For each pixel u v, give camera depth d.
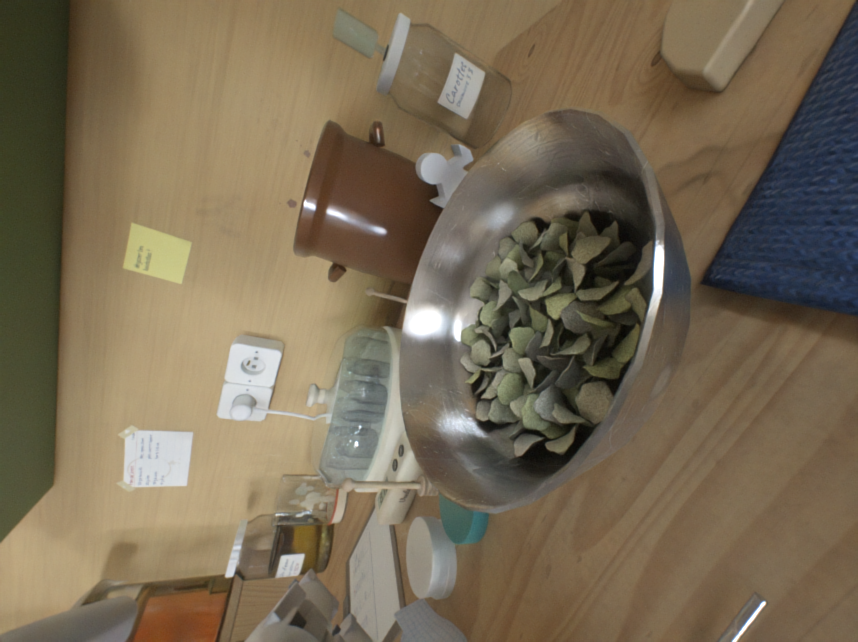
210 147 0.447
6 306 0.380
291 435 0.678
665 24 0.196
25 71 0.330
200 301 0.521
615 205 0.179
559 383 0.177
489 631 0.231
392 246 0.371
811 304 0.118
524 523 0.226
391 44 0.351
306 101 0.460
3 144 0.328
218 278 0.516
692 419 0.151
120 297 0.485
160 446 0.597
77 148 0.407
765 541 0.121
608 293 0.181
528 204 0.242
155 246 0.472
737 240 0.146
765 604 0.111
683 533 0.144
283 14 0.416
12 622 0.649
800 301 0.120
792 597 0.112
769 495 0.123
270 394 0.587
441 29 0.476
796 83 0.147
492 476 0.173
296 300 0.569
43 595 0.646
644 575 0.154
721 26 0.164
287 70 0.440
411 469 0.351
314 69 0.449
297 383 0.634
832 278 0.114
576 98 0.291
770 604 0.116
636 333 0.146
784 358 0.128
